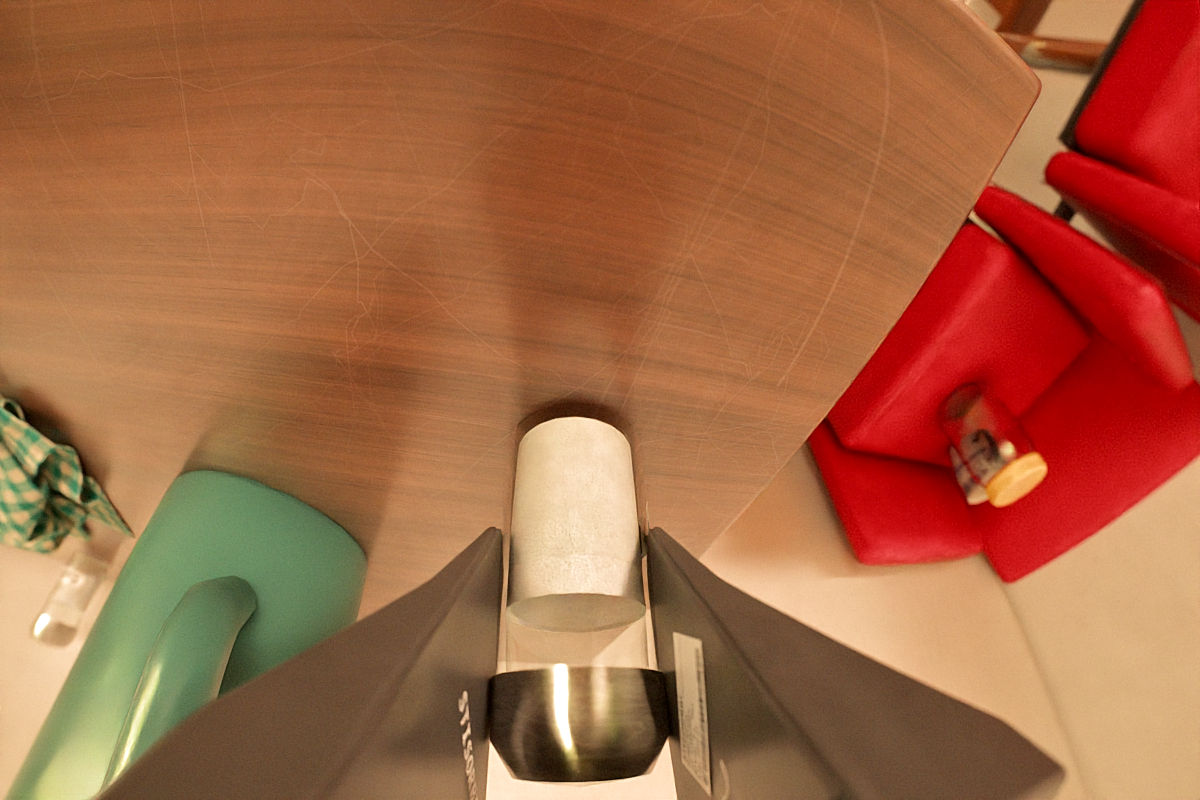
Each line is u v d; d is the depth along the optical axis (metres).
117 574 0.220
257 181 0.054
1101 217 0.227
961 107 0.051
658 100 0.055
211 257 0.062
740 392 0.105
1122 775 0.271
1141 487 0.341
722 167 0.063
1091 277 0.227
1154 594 0.318
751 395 0.106
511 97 0.053
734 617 0.051
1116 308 0.209
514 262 0.075
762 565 0.506
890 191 0.065
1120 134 0.181
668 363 0.096
